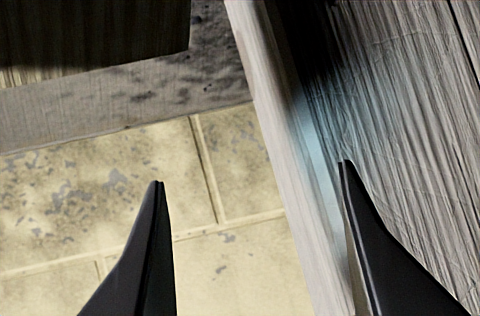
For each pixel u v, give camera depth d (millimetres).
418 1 809
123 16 588
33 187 2092
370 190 760
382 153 770
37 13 565
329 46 794
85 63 621
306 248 848
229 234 2084
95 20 584
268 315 2038
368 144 771
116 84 1978
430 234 753
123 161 2119
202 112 2165
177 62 1963
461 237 753
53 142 2128
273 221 2097
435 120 780
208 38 1915
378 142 772
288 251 2080
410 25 803
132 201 2094
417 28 802
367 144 771
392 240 253
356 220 260
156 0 582
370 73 789
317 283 837
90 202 2089
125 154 2124
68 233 2067
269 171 2128
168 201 2098
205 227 2088
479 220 758
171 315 275
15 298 2025
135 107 2075
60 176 2102
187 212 2093
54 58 608
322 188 764
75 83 1939
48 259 2049
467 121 781
